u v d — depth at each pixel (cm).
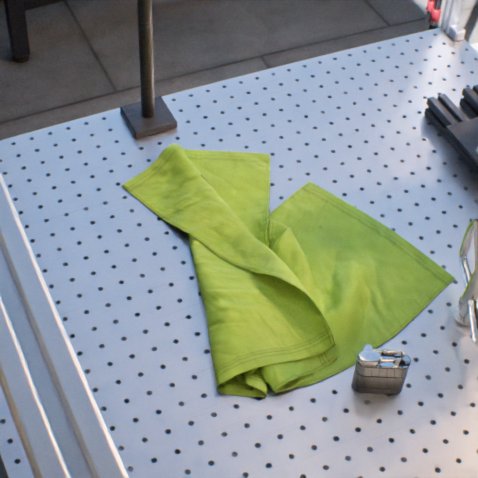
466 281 105.0
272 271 105.5
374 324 105.1
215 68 275.2
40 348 24.4
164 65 275.4
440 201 118.8
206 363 101.0
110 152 122.7
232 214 113.8
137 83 269.3
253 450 94.1
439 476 92.6
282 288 106.0
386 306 106.8
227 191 118.2
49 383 23.9
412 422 96.8
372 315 105.9
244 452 93.9
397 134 127.2
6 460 92.0
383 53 139.5
